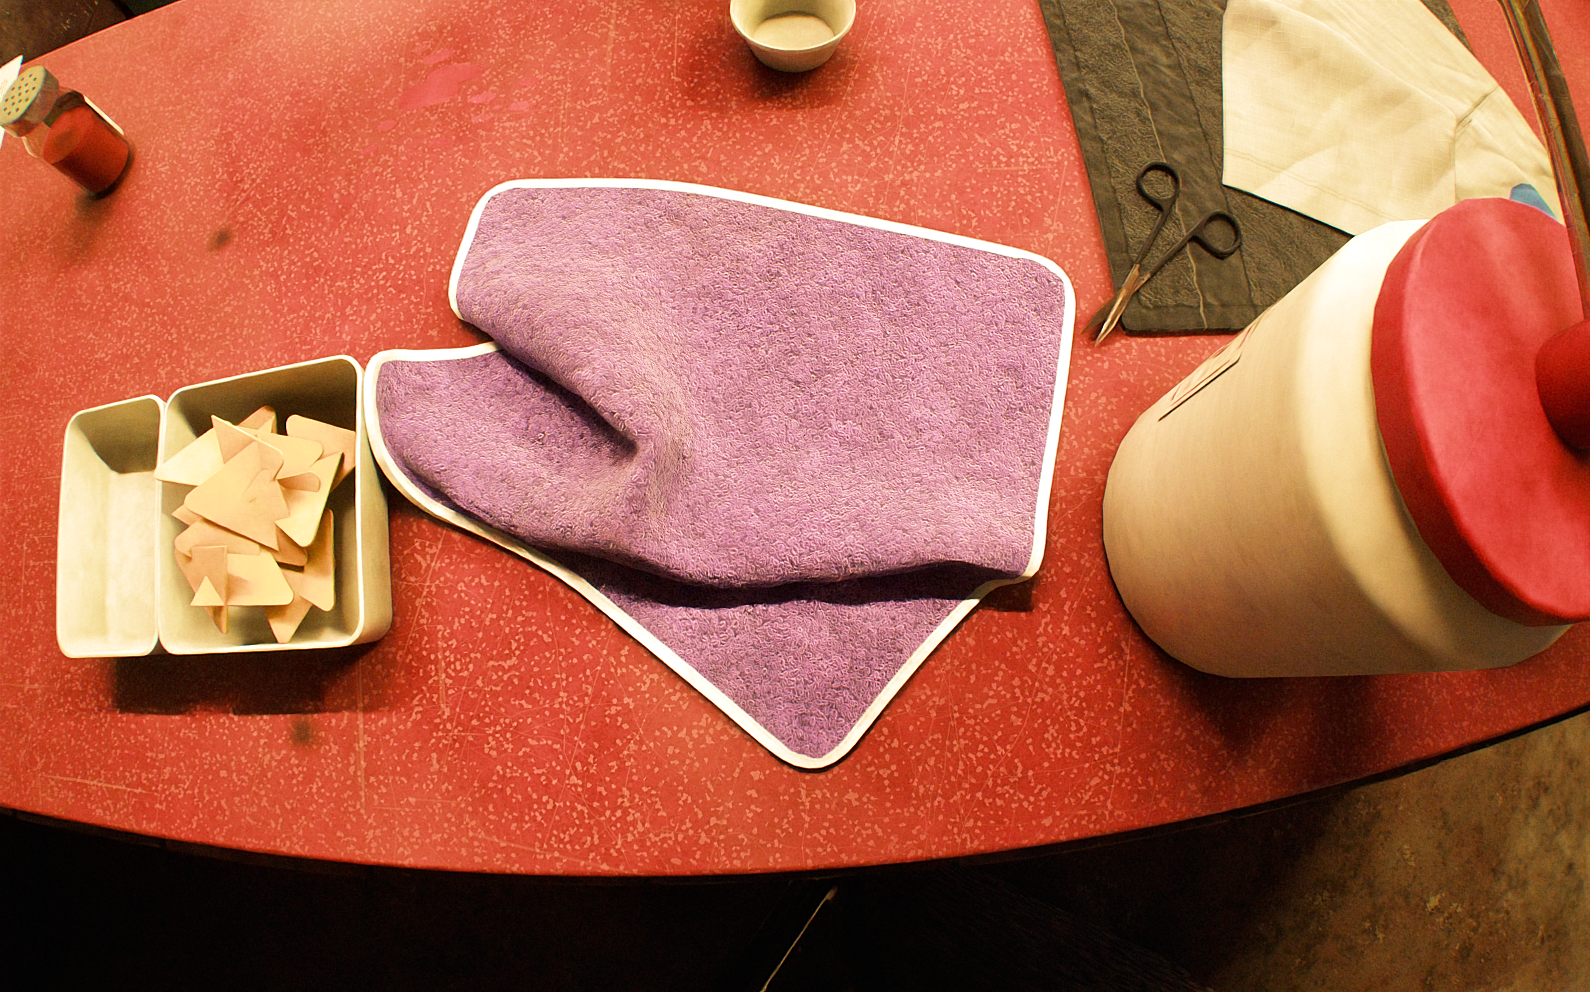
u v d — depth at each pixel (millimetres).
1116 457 358
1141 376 377
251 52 433
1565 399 148
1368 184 396
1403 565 178
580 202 394
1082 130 402
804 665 346
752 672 345
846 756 341
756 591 353
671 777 339
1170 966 1010
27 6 1145
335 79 423
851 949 616
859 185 399
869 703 342
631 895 1167
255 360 384
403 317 387
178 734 340
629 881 368
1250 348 240
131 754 337
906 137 406
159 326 390
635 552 329
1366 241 204
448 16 431
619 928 1155
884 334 377
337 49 429
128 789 333
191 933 1128
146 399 338
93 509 349
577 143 407
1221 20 423
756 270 384
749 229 389
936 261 385
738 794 338
